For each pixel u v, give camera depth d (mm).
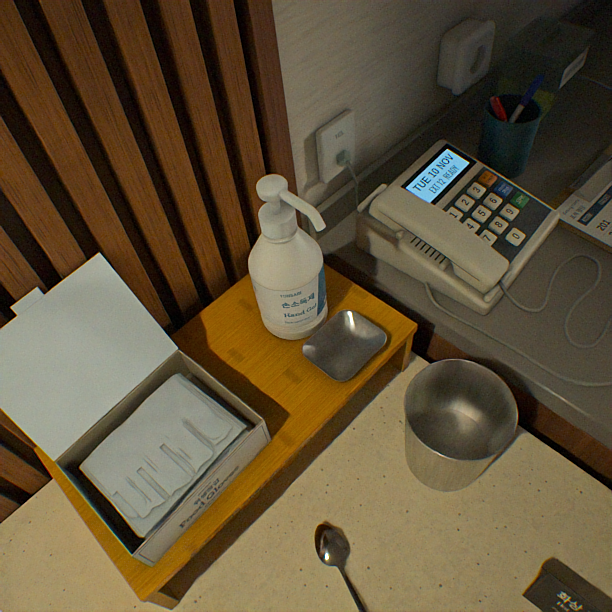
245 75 473
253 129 518
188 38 409
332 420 580
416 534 496
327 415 485
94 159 425
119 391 465
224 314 571
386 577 476
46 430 434
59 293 439
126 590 494
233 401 474
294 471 549
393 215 591
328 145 601
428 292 609
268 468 460
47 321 434
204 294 629
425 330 632
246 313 569
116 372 464
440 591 463
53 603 492
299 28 487
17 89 336
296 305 490
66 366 442
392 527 503
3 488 550
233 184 540
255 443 451
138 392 478
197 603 481
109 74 379
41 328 432
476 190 647
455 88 700
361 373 507
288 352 532
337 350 525
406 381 598
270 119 521
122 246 477
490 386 479
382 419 573
